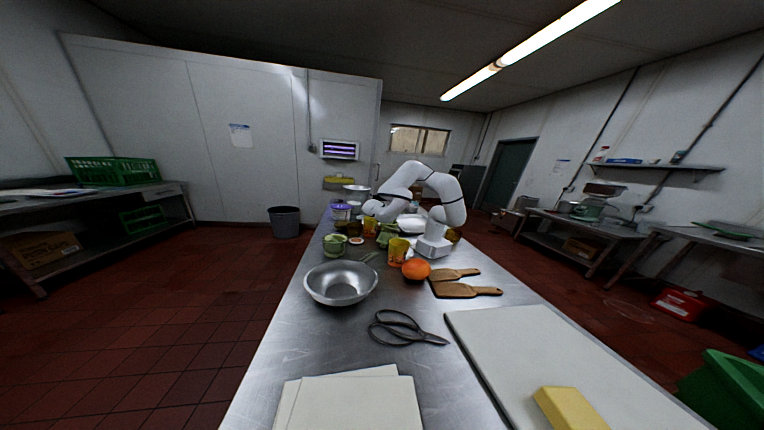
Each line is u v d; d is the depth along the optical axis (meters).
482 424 0.319
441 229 0.842
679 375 1.154
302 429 0.291
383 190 0.680
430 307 0.565
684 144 1.900
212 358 1.039
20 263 1.201
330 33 2.097
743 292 1.578
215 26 2.141
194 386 0.913
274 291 1.564
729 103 1.683
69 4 1.779
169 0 1.801
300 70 2.044
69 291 1.398
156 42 2.563
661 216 2.014
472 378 0.386
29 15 1.567
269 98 2.120
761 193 1.531
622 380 0.392
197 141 2.217
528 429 0.306
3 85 1.470
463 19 1.735
